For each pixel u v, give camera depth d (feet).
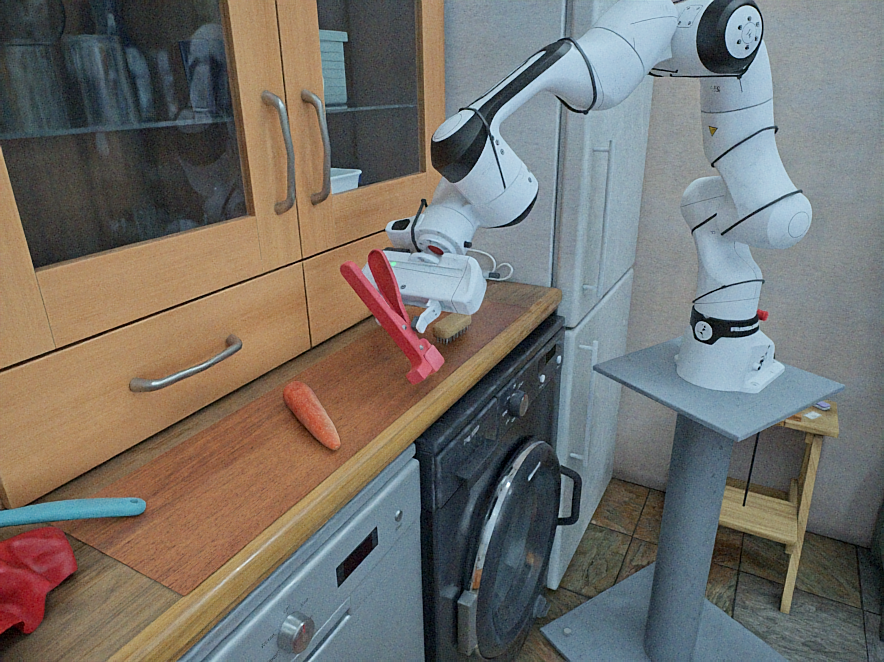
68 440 2.333
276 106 2.863
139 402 2.578
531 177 2.959
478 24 4.158
